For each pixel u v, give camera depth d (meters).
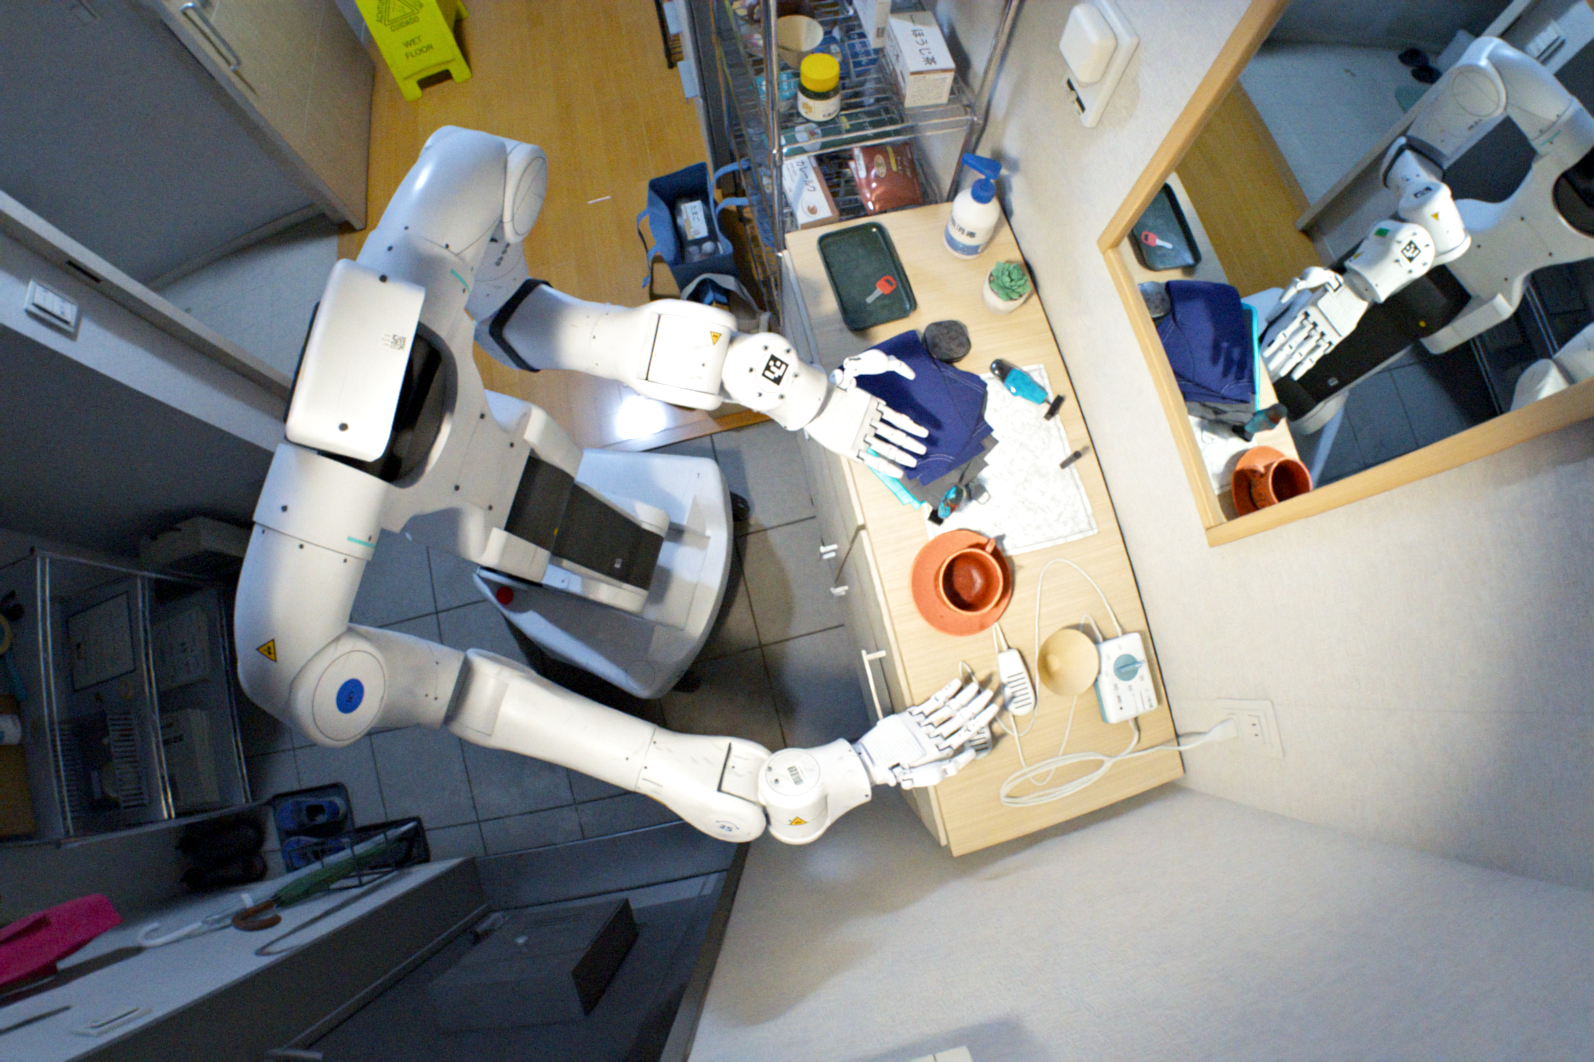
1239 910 0.533
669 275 2.094
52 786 1.029
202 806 1.646
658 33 2.308
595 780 1.805
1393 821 0.511
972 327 1.035
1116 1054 0.401
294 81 1.701
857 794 0.767
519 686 0.725
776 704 1.850
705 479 1.576
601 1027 0.931
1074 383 1.032
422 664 0.622
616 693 1.852
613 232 2.127
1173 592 0.879
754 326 1.865
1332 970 0.386
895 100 1.347
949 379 0.993
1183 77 0.579
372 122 2.251
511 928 1.269
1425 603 0.455
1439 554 0.434
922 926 0.747
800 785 0.732
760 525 1.942
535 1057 0.848
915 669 0.938
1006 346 1.030
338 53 1.998
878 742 0.810
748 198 1.672
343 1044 0.907
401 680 0.582
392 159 2.210
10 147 1.239
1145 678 0.892
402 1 1.900
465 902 1.626
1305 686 0.631
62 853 1.239
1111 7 0.625
